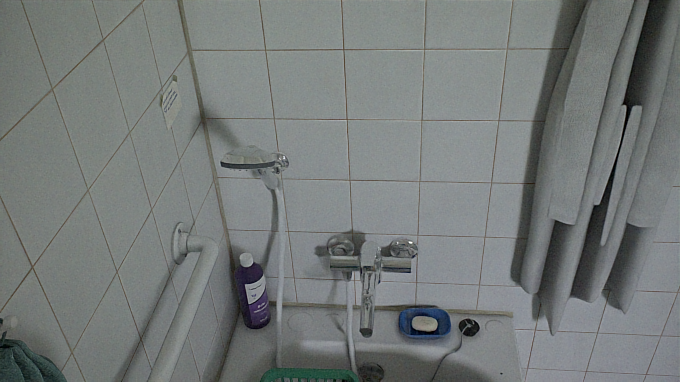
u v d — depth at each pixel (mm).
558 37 1124
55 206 765
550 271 1405
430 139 1278
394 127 1270
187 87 1209
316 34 1169
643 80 1097
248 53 1206
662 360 1593
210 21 1175
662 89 1087
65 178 786
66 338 797
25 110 701
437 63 1178
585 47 1063
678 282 1434
